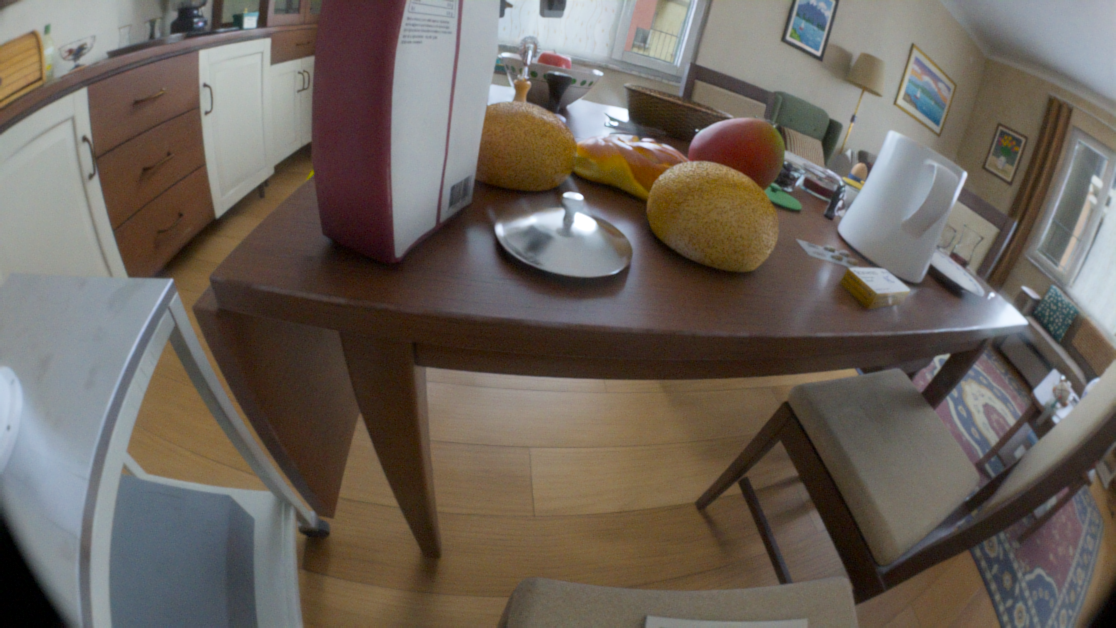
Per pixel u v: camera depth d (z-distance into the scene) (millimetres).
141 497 230
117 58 425
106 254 532
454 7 178
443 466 798
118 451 112
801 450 562
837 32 2302
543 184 353
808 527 777
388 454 343
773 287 303
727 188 294
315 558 501
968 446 1038
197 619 148
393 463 355
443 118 208
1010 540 533
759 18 2231
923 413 574
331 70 160
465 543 649
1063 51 1080
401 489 394
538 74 683
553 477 845
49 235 289
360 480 697
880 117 2730
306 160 2047
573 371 312
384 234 198
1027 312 1766
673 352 234
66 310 133
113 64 416
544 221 270
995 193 2537
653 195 327
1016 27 1492
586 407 1060
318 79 164
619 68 2317
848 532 406
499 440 903
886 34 2309
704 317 244
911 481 421
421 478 378
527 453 889
